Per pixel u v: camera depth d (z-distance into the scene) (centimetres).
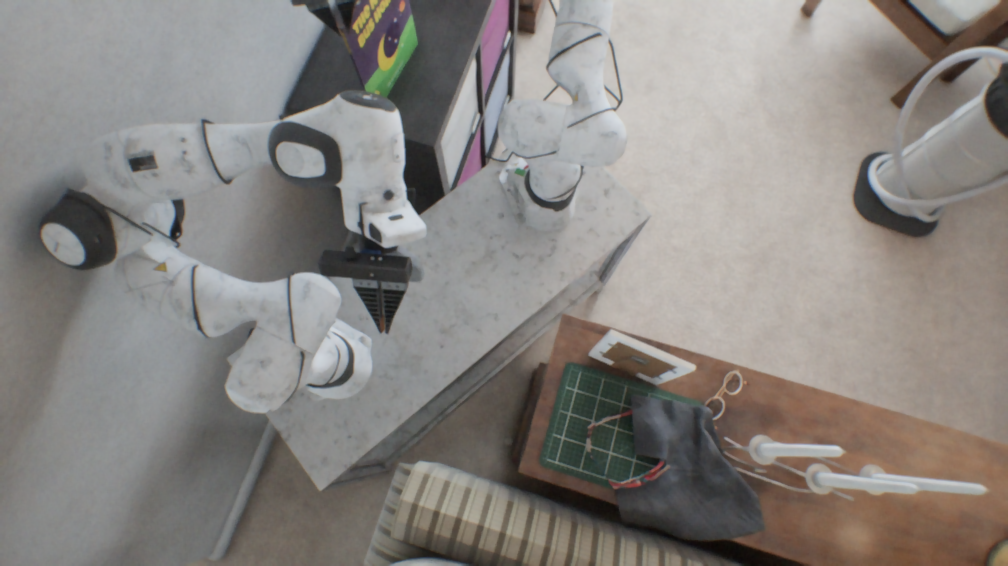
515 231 134.4
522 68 228.4
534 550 100.8
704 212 209.9
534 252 132.8
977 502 104.5
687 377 110.7
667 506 102.5
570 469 104.7
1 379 81.4
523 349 178.5
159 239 87.8
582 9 97.7
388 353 124.7
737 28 236.8
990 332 197.6
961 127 170.1
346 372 110.0
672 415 106.7
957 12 190.2
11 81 70.8
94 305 94.4
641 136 219.6
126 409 109.8
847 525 102.8
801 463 106.0
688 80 228.2
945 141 176.2
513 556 100.8
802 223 209.3
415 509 102.4
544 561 100.5
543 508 107.9
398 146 69.0
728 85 227.8
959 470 106.2
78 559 108.7
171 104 98.3
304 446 118.3
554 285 130.4
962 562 101.3
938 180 183.9
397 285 79.9
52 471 95.9
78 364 94.7
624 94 225.5
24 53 71.3
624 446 106.2
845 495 96.4
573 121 99.2
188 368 126.2
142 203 80.6
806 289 201.2
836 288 201.6
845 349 194.7
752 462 105.9
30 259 80.4
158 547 135.4
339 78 134.8
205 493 150.4
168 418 124.2
